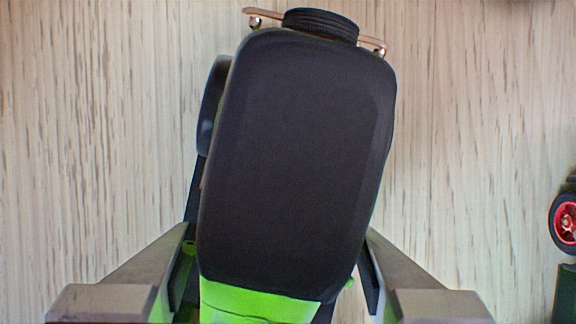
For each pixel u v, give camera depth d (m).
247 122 0.104
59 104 0.157
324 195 0.105
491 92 0.167
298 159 0.104
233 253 0.107
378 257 0.121
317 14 0.121
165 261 0.115
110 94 0.157
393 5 0.161
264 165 0.104
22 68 0.155
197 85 0.159
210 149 0.109
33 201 0.159
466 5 0.163
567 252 0.159
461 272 0.172
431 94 0.165
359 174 0.106
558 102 0.169
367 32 0.162
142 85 0.158
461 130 0.167
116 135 0.159
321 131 0.105
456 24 0.164
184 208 0.163
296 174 0.104
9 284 0.161
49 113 0.157
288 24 0.126
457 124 0.167
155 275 0.109
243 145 0.104
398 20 0.162
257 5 0.158
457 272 0.172
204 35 0.158
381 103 0.107
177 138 0.160
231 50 0.159
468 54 0.165
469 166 0.169
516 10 0.165
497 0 0.164
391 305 0.099
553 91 0.168
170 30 0.157
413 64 0.164
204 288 0.125
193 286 0.154
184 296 0.154
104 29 0.155
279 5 0.159
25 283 0.161
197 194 0.151
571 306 0.164
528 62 0.167
